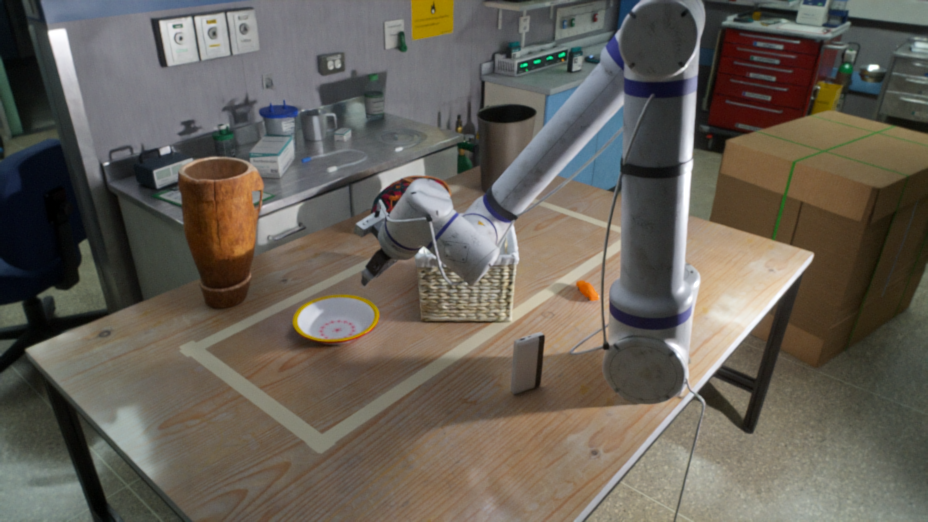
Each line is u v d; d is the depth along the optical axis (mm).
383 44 3055
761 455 2446
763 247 2219
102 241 2371
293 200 2232
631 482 2324
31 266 2474
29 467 2332
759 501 2259
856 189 2557
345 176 2379
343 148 2633
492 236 1441
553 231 2296
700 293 1955
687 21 1000
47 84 2170
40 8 1994
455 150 2826
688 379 1606
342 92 2965
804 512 2221
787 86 4803
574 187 2644
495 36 3652
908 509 2237
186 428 1430
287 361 1640
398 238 1414
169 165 2247
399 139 2739
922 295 3461
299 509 1249
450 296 1756
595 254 2155
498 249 1406
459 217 1396
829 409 2673
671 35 1017
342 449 1385
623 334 1289
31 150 2384
